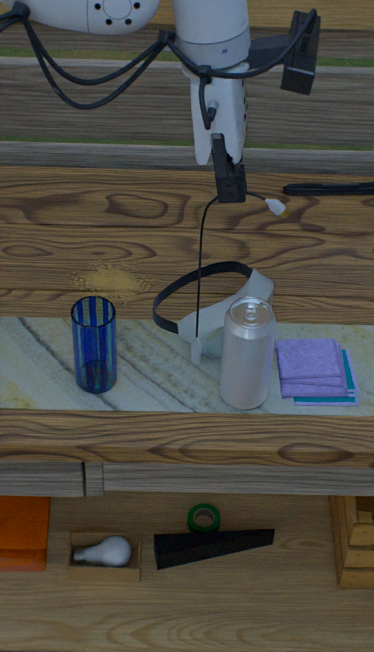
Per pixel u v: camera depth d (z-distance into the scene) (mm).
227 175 1170
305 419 1446
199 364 1503
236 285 1615
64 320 1552
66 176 1777
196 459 1426
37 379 1475
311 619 1907
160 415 1443
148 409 1445
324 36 1650
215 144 1151
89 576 1930
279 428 1434
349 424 1442
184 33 1089
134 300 1587
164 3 1591
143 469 1501
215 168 1163
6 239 1668
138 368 1494
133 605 1914
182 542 1950
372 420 1448
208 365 1502
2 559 1930
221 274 1630
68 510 2045
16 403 1445
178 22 1089
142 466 1496
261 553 1995
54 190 1751
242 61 1125
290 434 1428
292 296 1604
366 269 1648
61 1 1014
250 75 1052
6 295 1586
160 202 1739
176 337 1536
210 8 1059
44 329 1538
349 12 1601
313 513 2058
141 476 1513
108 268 1631
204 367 1499
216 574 1962
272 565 1978
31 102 1738
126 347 1520
